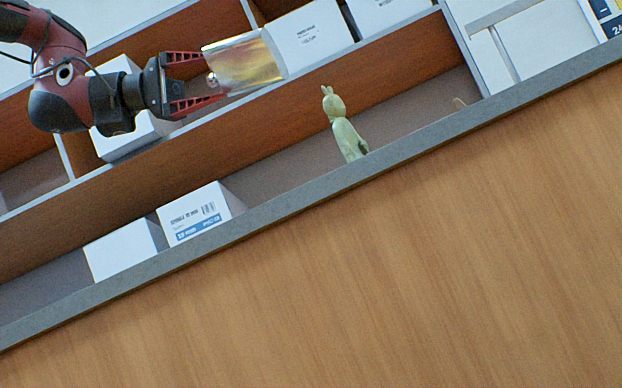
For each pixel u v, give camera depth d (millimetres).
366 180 1806
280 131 4681
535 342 1711
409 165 1802
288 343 1783
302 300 1792
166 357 1816
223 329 1807
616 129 1751
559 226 1738
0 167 5019
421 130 1797
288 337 1785
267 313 1799
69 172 4484
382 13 4351
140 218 4489
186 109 2405
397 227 1786
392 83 4677
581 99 1770
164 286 1840
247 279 1816
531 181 1760
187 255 1830
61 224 4679
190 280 1834
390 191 1800
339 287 1785
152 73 2430
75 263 4911
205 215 4369
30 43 2509
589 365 1689
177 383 1804
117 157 4421
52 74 2470
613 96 1762
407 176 1799
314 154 4801
